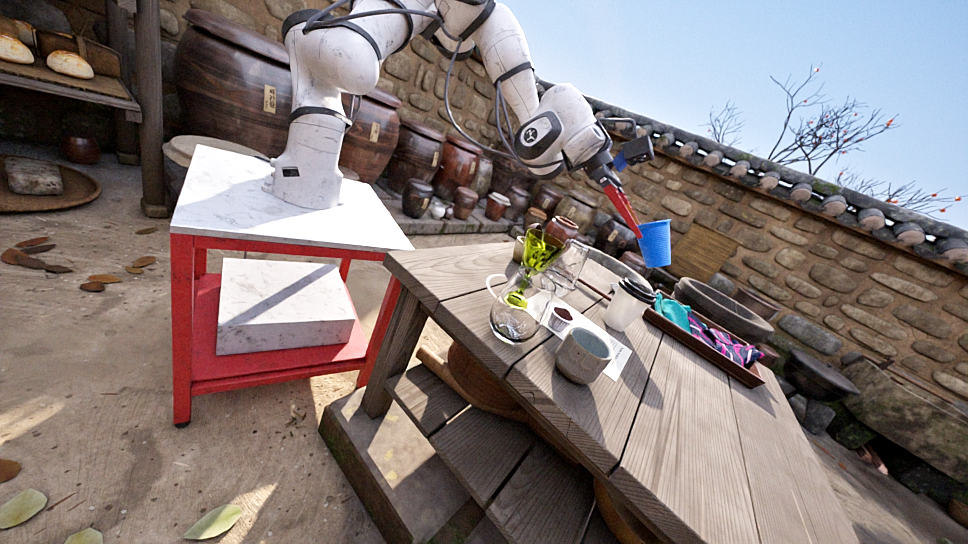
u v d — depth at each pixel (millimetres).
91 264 990
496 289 675
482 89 3115
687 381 676
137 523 577
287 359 823
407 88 2543
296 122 669
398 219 2070
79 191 1232
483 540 680
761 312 2546
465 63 2816
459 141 2711
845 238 2503
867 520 1552
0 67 894
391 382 717
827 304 2606
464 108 3108
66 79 1007
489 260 803
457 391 757
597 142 605
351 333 994
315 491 729
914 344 2368
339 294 977
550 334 604
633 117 3322
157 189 1264
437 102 2833
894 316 2414
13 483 557
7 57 930
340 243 671
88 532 543
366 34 615
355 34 598
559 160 694
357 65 592
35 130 1362
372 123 1843
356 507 735
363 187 1033
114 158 1534
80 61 1037
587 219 3133
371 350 914
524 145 661
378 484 699
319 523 683
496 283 701
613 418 464
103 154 1524
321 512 701
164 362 832
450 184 2865
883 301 2427
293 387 920
